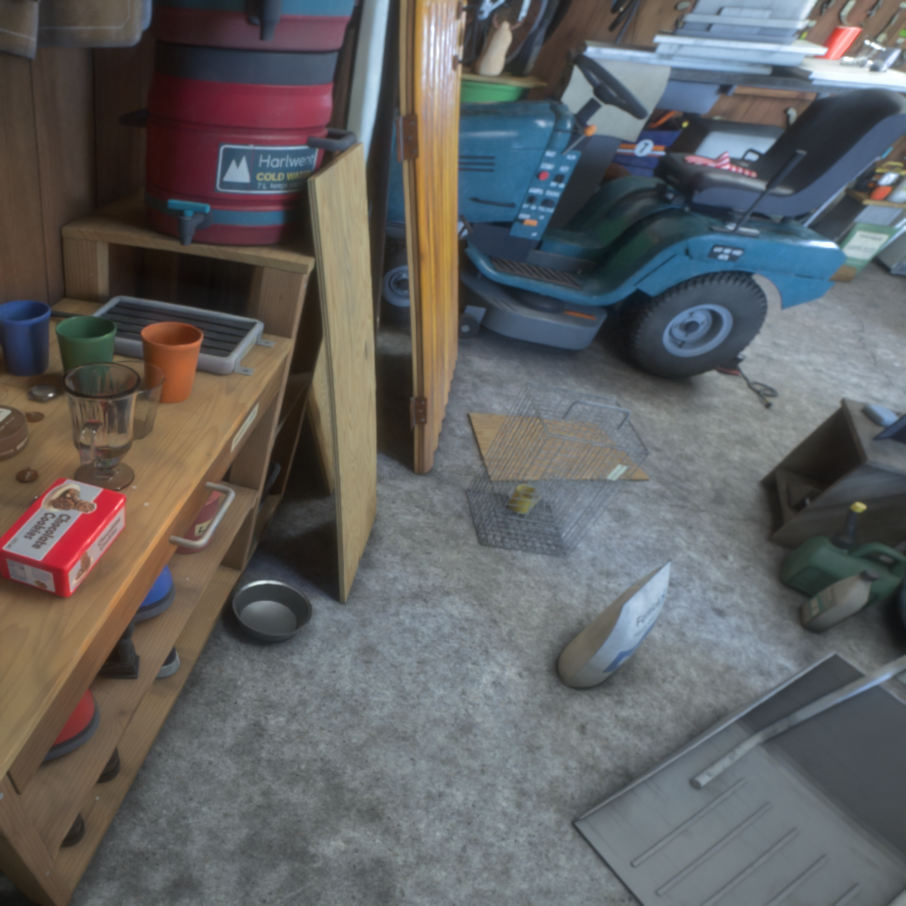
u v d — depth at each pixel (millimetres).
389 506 1773
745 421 2268
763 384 2484
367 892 1121
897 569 1497
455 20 1362
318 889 1123
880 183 3403
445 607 1550
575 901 1107
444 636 1494
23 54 577
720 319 2197
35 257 934
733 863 1144
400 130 1132
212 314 985
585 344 2339
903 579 1591
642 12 3535
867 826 1167
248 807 1220
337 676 1414
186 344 830
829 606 1489
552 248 2349
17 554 605
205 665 1419
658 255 2033
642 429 2150
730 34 2222
